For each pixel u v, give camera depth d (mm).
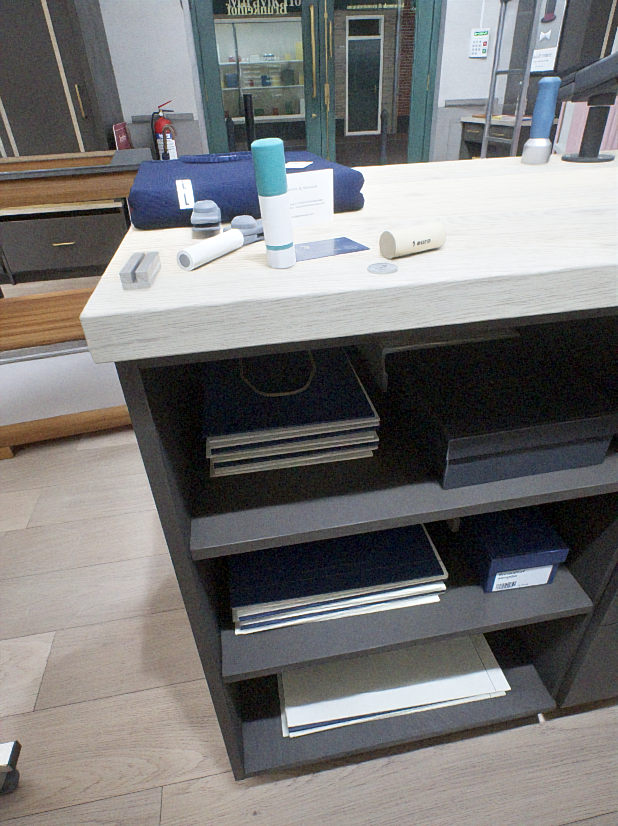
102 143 3128
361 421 634
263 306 371
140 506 1554
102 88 3201
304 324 385
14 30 2798
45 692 1075
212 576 733
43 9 2772
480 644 991
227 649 718
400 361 720
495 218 553
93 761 959
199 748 971
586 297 417
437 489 607
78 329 1672
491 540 759
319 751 853
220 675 675
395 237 422
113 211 3871
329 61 3990
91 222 3357
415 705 888
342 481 627
